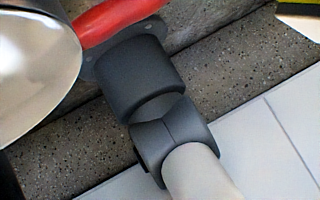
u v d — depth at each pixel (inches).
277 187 23.57
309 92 24.49
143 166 21.45
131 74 21.34
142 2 14.70
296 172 23.65
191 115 20.77
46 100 3.80
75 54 3.49
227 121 24.54
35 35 3.05
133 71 21.35
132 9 14.69
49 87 3.65
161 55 22.01
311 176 23.62
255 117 24.45
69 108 26.19
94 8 14.72
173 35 24.87
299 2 2.80
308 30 2.91
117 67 21.56
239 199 17.69
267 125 24.31
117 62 21.58
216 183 18.18
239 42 26.46
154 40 22.32
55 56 3.35
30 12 2.88
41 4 3.00
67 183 25.57
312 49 26.00
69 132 26.19
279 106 24.47
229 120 24.54
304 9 2.75
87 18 14.62
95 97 26.59
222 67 26.23
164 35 23.42
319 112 24.21
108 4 14.69
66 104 25.62
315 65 24.88
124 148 25.72
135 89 21.19
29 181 25.78
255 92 25.76
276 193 23.51
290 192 23.46
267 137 24.17
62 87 3.79
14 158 26.14
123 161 25.57
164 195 23.99
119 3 14.67
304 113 24.27
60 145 26.07
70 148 25.99
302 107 24.35
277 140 24.09
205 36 26.76
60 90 3.81
